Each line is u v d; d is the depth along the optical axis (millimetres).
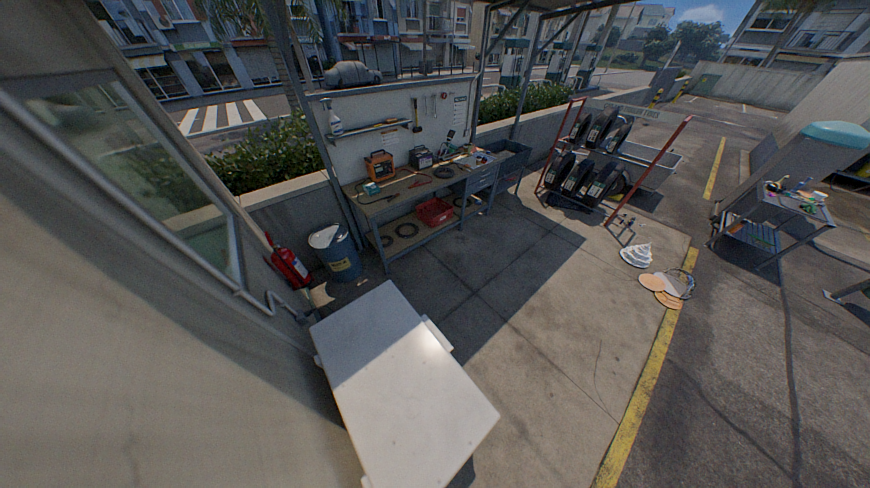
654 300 2046
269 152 1909
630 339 1776
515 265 2401
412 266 2405
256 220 1693
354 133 1650
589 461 1239
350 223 2245
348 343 983
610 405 1443
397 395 834
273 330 891
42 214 293
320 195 1926
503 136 3214
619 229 2853
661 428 1336
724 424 1325
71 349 252
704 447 1249
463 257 2498
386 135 1969
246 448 435
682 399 1447
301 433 658
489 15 1858
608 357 1676
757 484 1104
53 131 373
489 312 1987
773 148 3973
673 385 1514
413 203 2798
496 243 2666
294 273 1455
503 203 3326
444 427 760
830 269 2288
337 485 666
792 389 1439
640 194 3539
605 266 2376
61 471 189
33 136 330
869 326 1755
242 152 1838
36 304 239
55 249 290
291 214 1853
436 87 2005
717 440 1268
